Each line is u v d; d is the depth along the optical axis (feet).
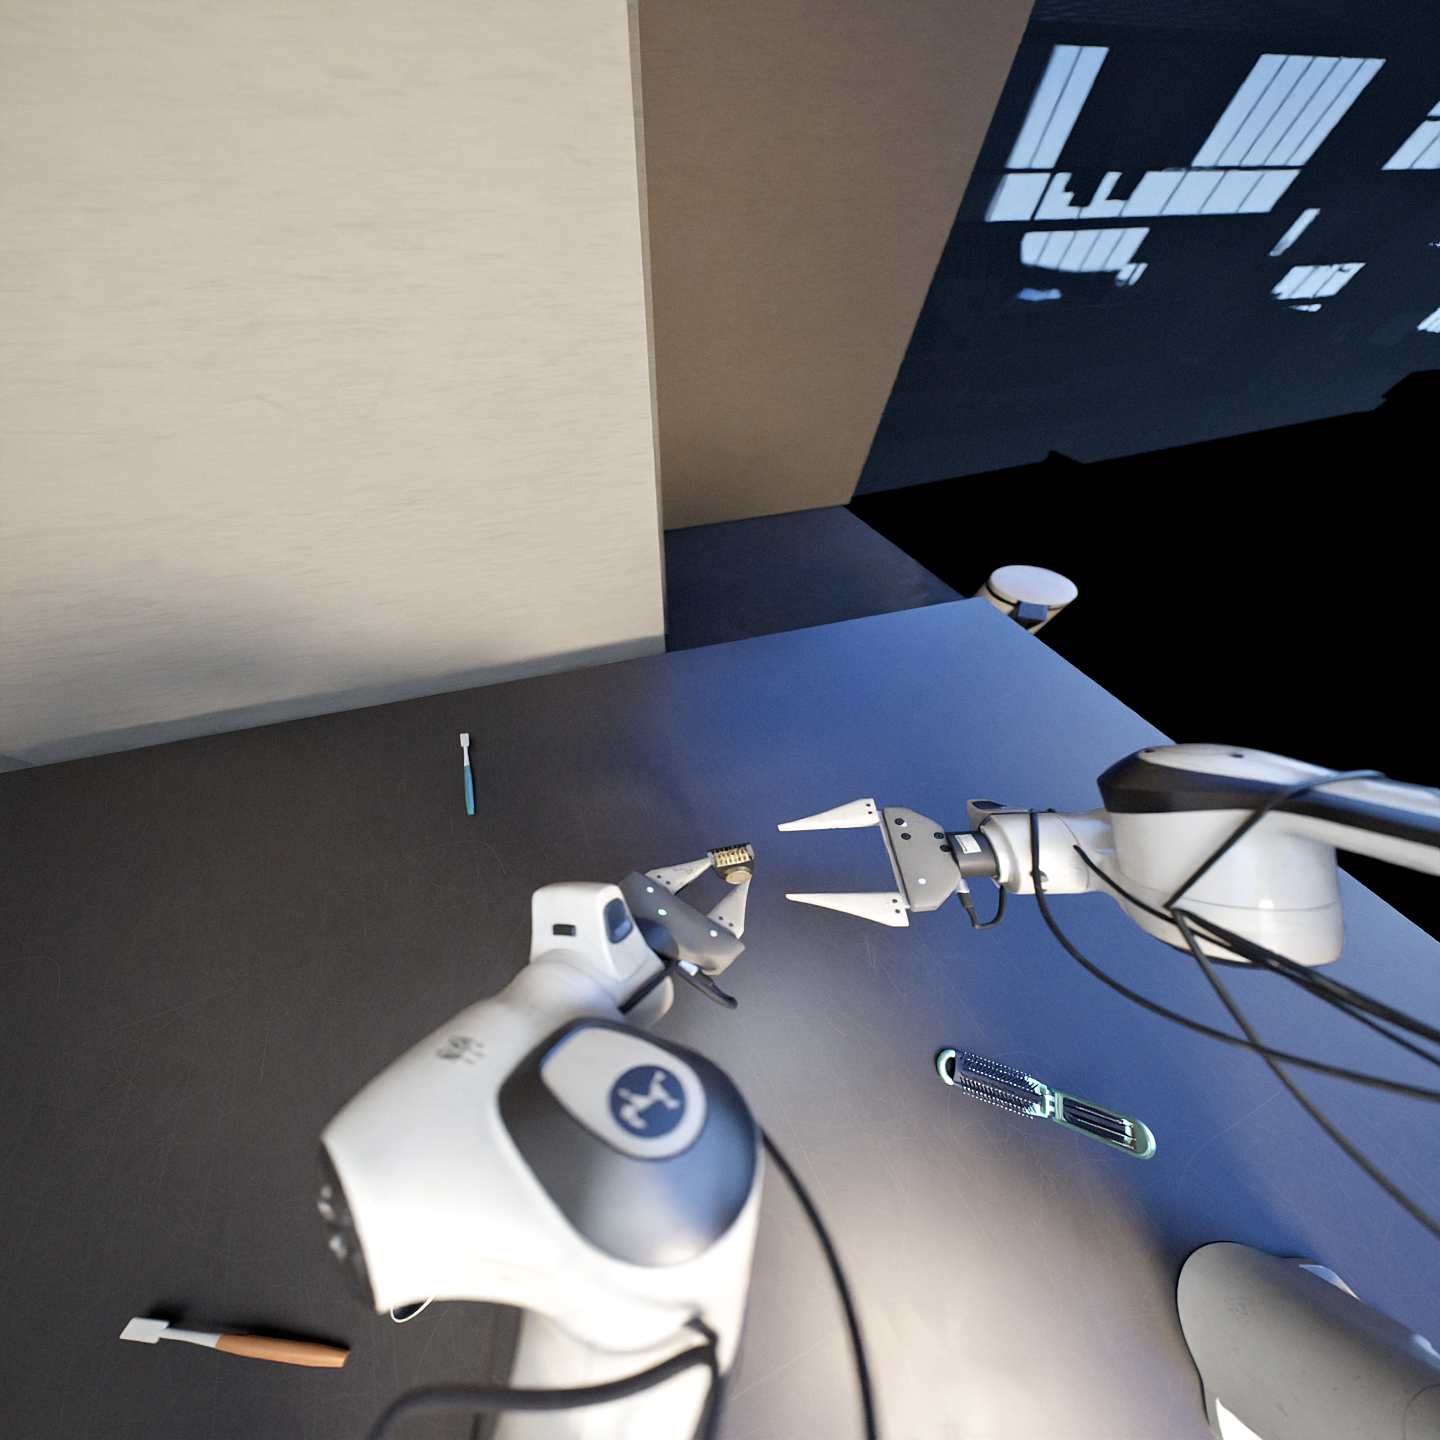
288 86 1.212
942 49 4.309
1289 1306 1.233
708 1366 0.491
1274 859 0.873
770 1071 1.703
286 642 2.774
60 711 2.767
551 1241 0.534
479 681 3.600
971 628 3.281
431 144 1.352
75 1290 1.378
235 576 2.331
